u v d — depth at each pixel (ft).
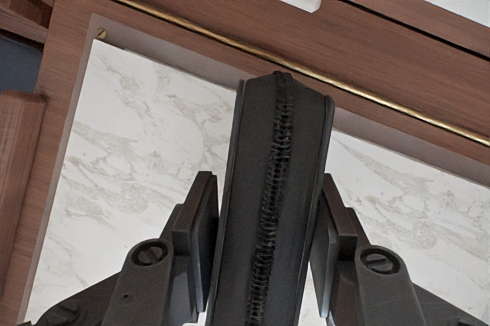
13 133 0.592
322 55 0.671
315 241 0.342
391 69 0.678
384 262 0.251
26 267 0.709
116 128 0.658
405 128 0.693
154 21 0.655
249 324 0.328
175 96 0.654
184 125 0.661
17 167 0.627
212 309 0.341
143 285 0.225
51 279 0.692
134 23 0.654
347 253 0.269
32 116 0.625
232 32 0.661
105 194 0.674
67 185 0.669
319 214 0.320
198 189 0.338
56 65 0.660
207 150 0.668
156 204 0.679
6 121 0.582
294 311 0.346
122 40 0.658
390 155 0.679
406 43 0.672
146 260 0.251
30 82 1.738
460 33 0.623
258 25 0.661
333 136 0.671
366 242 0.296
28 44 1.911
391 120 0.691
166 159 0.668
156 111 0.656
